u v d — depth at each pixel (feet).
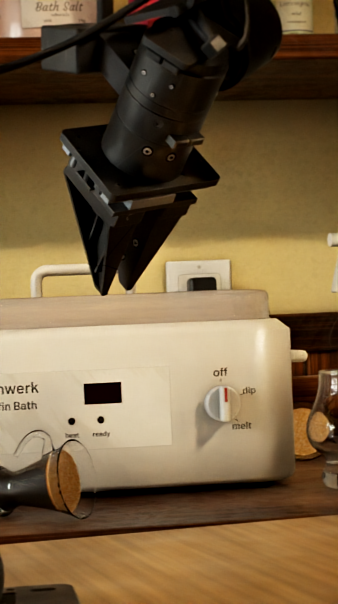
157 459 3.978
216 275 5.268
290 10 4.845
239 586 2.325
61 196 5.206
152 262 5.261
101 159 2.928
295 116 5.339
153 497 3.936
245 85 4.949
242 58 2.886
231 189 5.304
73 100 5.111
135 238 3.128
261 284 5.326
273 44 2.991
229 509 3.613
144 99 2.800
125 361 3.962
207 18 2.850
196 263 5.257
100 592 2.326
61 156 5.204
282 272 5.338
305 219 5.350
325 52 4.507
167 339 3.977
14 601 2.074
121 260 3.191
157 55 2.710
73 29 2.942
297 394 5.302
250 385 4.011
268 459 4.026
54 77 4.631
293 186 5.341
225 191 5.301
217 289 5.269
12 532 3.367
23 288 5.189
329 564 2.497
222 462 4.003
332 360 5.357
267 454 4.025
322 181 5.358
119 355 3.959
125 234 3.020
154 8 2.787
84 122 5.216
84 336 3.950
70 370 3.941
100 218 3.093
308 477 4.269
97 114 5.223
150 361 3.971
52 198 5.201
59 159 5.203
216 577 2.417
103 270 3.087
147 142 2.855
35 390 3.928
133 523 3.431
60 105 5.201
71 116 5.208
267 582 2.350
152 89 2.776
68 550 2.785
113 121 2.907
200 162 3.056
